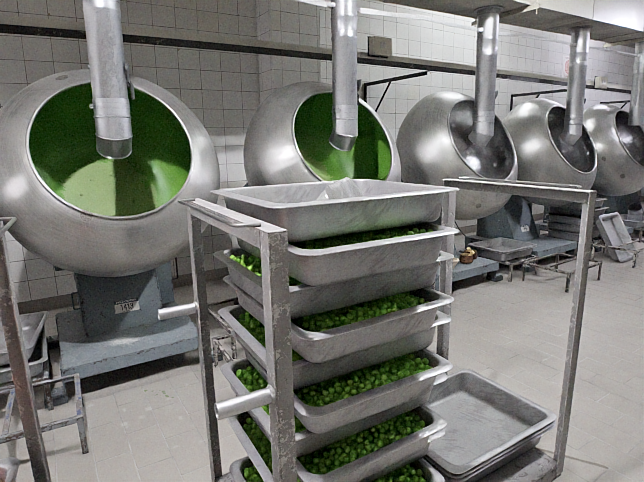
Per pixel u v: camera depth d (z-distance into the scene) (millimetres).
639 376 2491
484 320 3350
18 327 1069
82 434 1930
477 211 3666
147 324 2863
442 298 1151
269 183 2776
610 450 1899
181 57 3949
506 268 4695
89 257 2117
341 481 1092
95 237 2086
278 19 4059
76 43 3495
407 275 1170
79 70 2341
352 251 974
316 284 964
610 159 4996
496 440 1646
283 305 847
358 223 1057
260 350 1087
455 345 2951
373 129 3533
